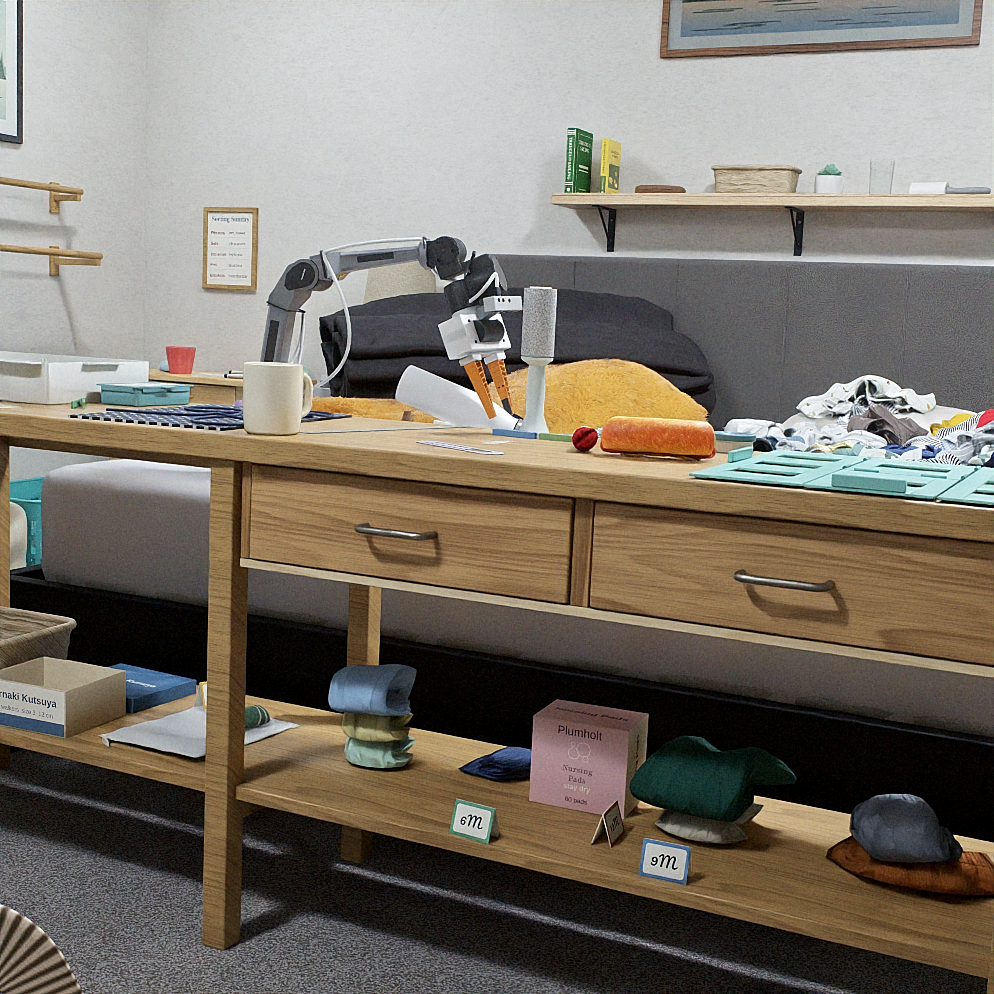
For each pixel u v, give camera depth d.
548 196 4.453
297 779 1.951
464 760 2.069
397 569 1.748
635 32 4.269
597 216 4.385
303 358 4.935
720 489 1.528
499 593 1.687
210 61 4.984
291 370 1.831
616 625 2.163
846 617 1.500
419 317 3.751
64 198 4.718
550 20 4.389
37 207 4.694
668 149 4.260
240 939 1.968
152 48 5.093
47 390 2.172
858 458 1.834
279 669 2.390
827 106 4.034
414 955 1.944
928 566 1.456
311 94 4.810
